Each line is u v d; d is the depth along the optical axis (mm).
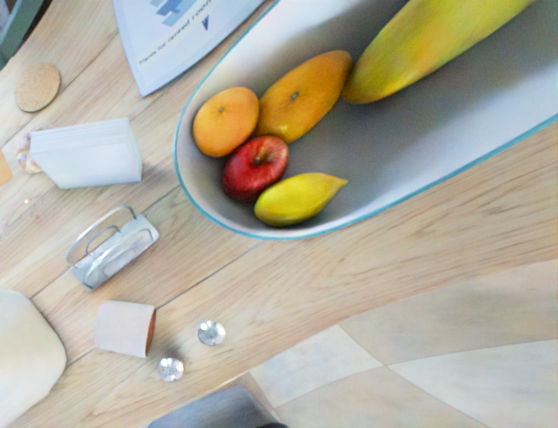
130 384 549
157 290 535
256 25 415
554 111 348
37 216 628
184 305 518
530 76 379
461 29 366
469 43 379
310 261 450
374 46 385
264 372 1102
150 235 512
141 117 551
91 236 583
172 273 526
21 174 646
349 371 1011
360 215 367
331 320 439
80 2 603
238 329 486
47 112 626
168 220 531
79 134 464
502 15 369
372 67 384
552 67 374
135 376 546
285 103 406
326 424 1029
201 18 516
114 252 562
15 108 656
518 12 377
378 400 991
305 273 452
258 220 450
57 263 609
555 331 934
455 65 405
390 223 426
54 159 501
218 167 484
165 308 529
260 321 474
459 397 957
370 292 427
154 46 541
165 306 529
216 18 508
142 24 551
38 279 625
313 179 385
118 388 557
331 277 440
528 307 941
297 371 1062
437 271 414
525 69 384
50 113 623
